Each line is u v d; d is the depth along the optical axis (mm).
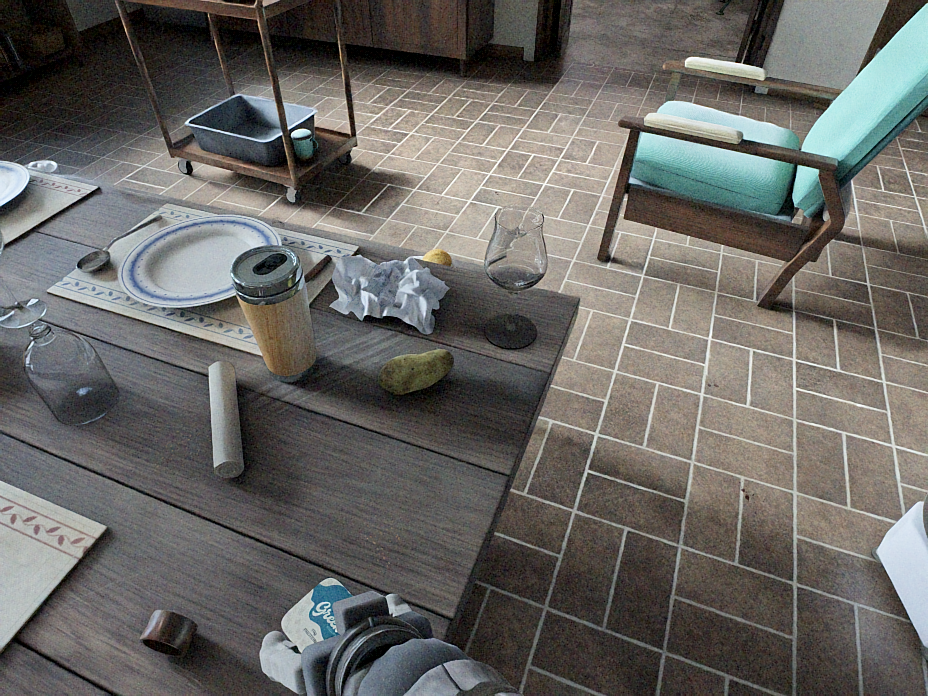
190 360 837
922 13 1734
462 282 963
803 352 1928
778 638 1288
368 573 614
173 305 883
